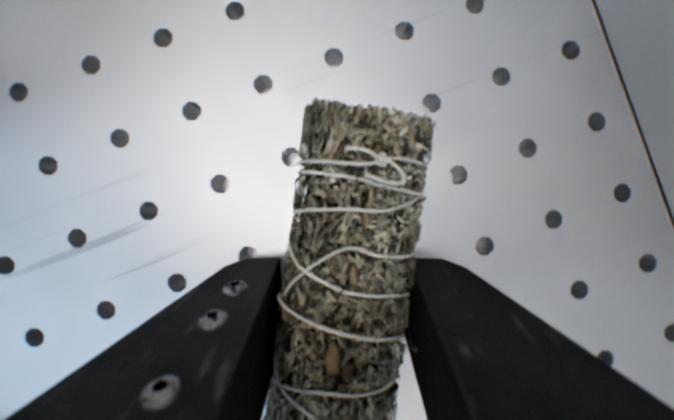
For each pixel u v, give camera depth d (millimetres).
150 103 104
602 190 107
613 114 107
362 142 72
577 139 107
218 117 104
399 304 79
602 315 108
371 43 105
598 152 107
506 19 106
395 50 105
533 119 106
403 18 105
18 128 103
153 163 104
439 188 106
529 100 106
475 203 106
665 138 100
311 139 82
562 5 106
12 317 104
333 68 105
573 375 53
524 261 107
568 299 107
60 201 104
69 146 104
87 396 51
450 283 80
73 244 105
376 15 105
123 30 103
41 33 103
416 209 81
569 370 54
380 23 105
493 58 106
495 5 105
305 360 78
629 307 108
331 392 72
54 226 104
